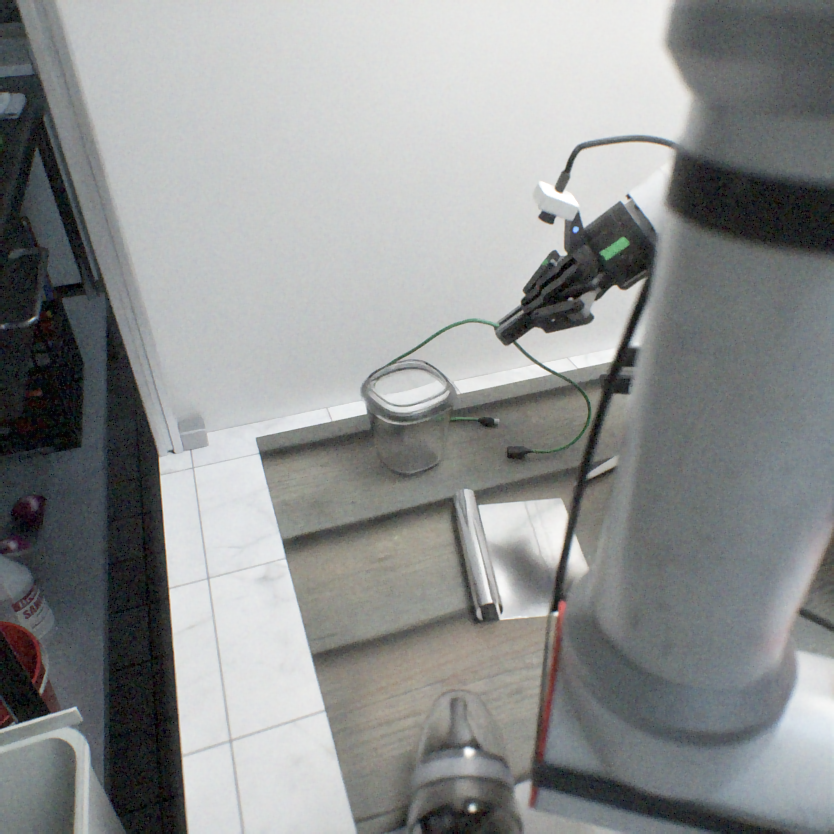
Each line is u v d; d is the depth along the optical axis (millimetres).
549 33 745
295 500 789
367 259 826
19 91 1812
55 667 1230
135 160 684
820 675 369
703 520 273
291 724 579
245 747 564
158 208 716
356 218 792
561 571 445
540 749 363
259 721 582
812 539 275
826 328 222
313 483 811
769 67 188
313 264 807
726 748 323
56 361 1651
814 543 278
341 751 560
